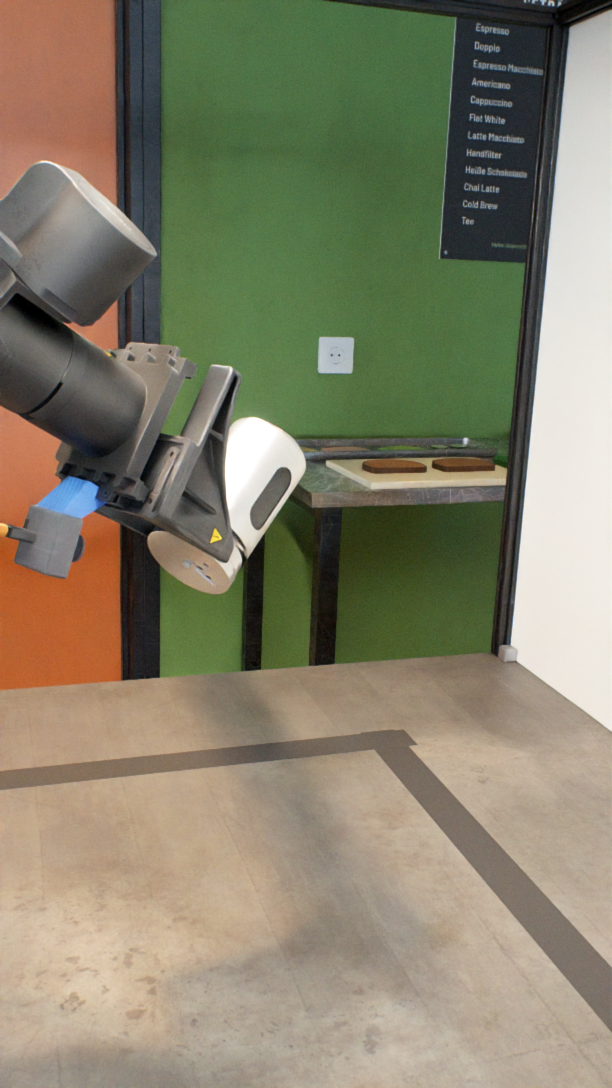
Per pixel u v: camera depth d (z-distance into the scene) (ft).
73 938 2.463
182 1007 2.244
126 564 7.906
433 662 4.373
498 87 7.615
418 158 7.584
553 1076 2.089
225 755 3.439
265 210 7.324
